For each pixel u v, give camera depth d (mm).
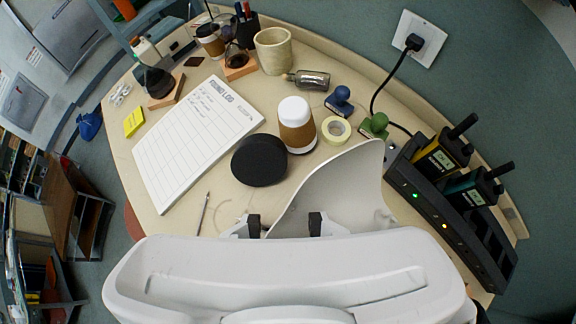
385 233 107
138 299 53
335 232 126
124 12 419
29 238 592
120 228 1125
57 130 1236
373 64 345
